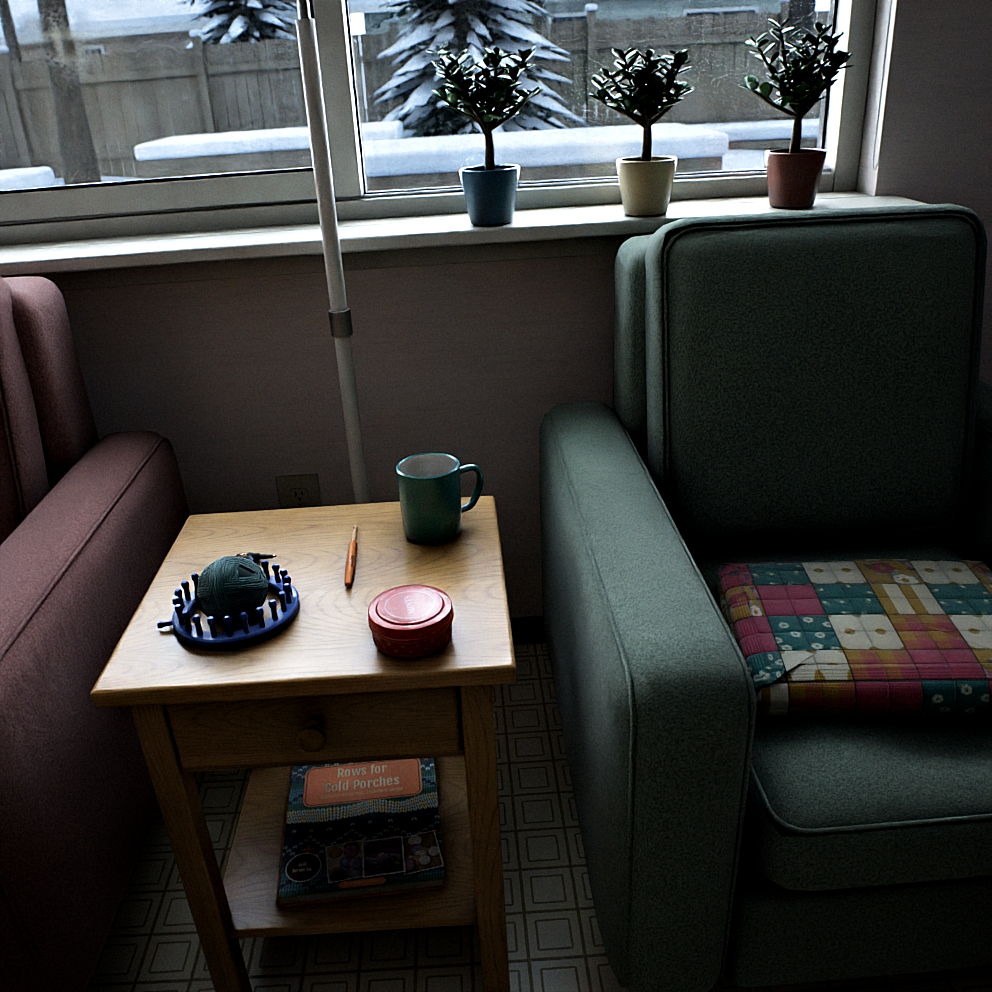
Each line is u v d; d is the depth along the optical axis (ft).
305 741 2.967
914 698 3.073
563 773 4.976
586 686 3.209
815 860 2.827
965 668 3.109
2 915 2.894
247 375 5.240
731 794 2.744
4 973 2.987
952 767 2.981
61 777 3.187
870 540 4.384
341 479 5.555
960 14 4.519
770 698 3.132
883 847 2.812
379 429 5.419
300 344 5.171
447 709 3.049
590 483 3.821
